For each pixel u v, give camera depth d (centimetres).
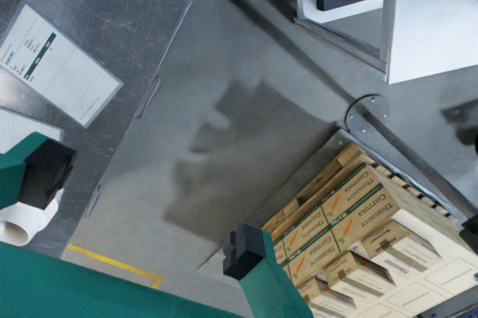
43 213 73.8
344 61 147.1
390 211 130.3
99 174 74.2
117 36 55.1
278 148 177.1
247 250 10.3
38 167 8.1
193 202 202.3
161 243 227.3
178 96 157.0
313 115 164.4
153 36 55.2
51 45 55.5
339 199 162.6
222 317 6.7
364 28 138.2
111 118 65.1
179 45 141.8
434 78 152.7
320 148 172.5
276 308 9.2
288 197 194.7
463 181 193.8
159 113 162.7
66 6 52.1
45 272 5.3
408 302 171.1
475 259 147.7
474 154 181.2
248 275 11.0
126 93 61.7
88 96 61.6
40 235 87.3
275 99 158.6
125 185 192.8
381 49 58.3
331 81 153.1
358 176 158.3
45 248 90.9
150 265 243.5
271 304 10.0
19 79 59.3
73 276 5.6
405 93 157.4
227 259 11.3
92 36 55.1
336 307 152.9
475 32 52.4
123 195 197.9
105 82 59.8
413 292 164.9
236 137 172.3
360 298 148.0
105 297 5.6
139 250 232.0
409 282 159.1
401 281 158.4
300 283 158.5
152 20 53.6
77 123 65.7
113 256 236.0
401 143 131.6
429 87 155.5
